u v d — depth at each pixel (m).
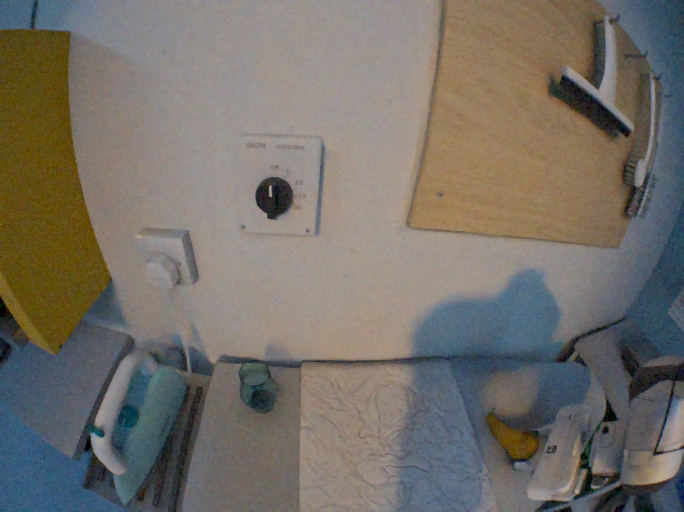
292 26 0.212
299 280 0.389
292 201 0.287
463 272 0.398
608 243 0.356
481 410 0.377
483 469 0.267
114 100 0.227
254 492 0.244
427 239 0.361
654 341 0.428
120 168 0.277
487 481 0.245
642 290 0.562
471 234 0.359
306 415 0.375
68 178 0.248
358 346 0.485
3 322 0.175
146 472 0.219
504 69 0.209
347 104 0.263
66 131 0.222
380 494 0.254
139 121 0.249
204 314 0.425
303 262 0.372
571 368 0.425
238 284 0.389
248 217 0.294
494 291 0.430
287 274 0.382
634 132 0.219
